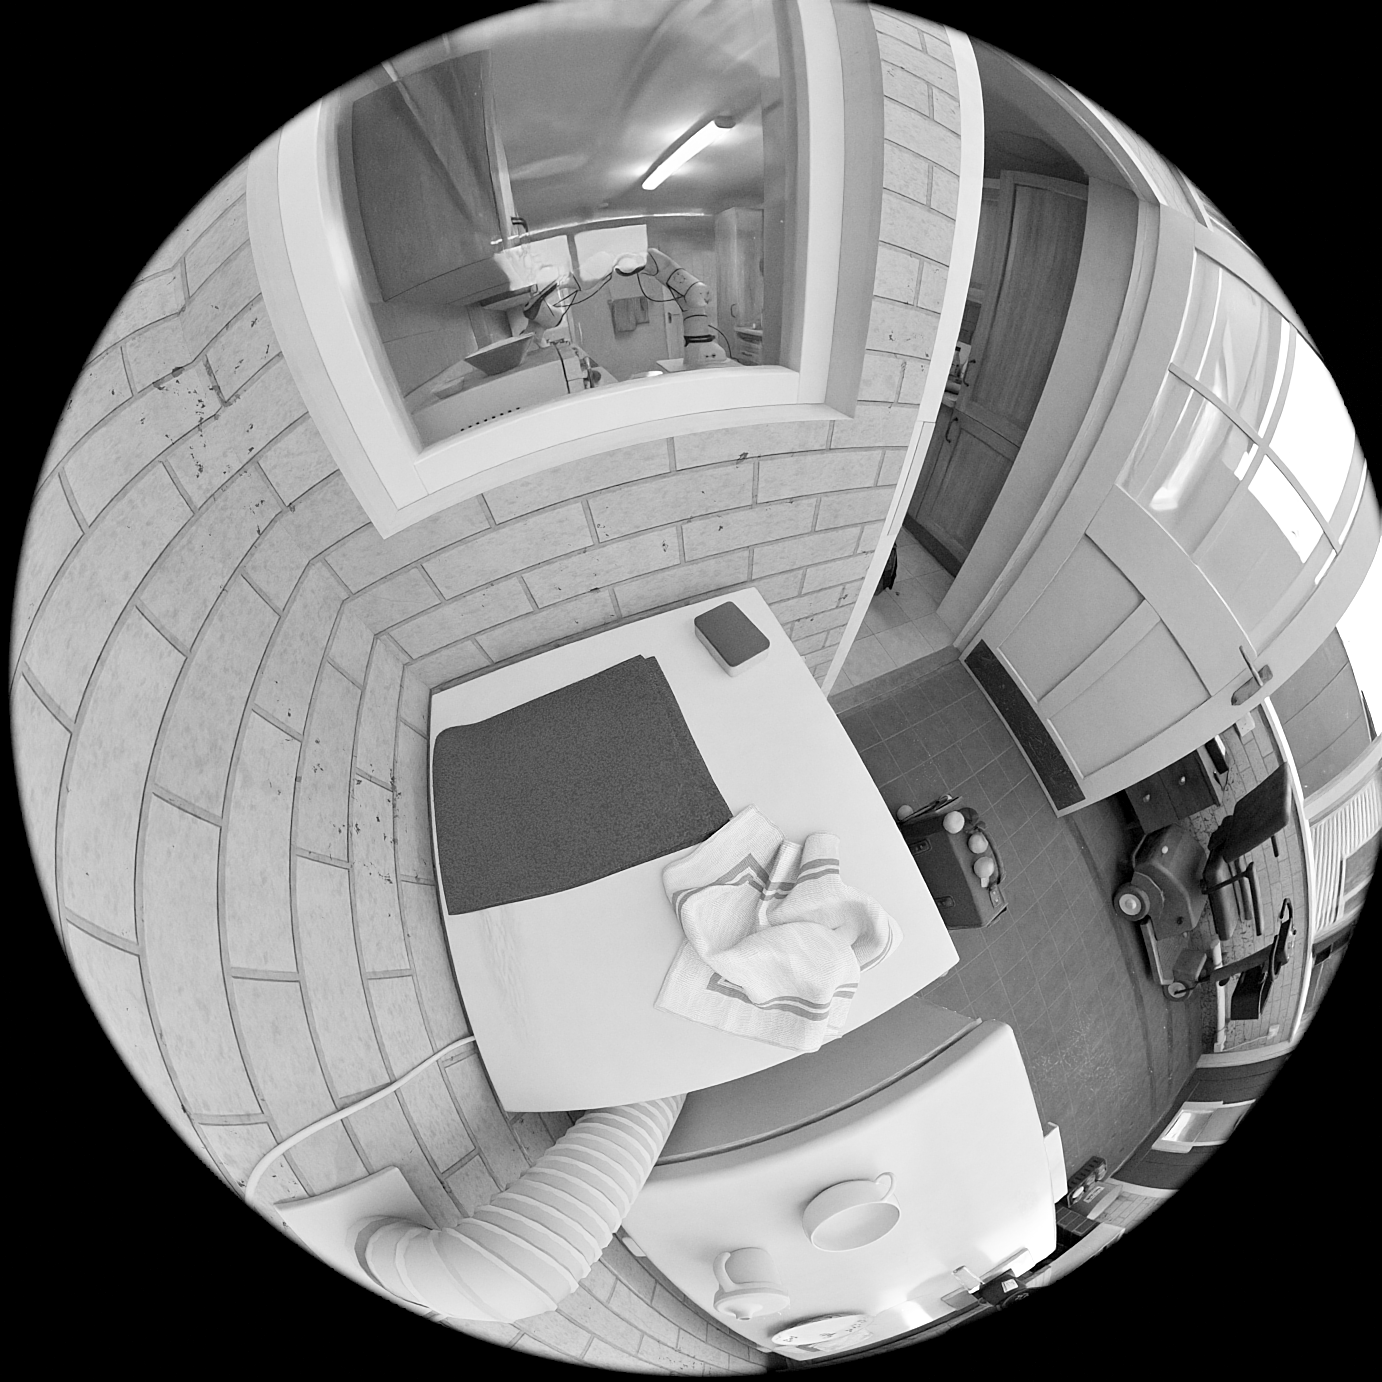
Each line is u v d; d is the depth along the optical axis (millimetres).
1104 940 711
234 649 152
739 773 416
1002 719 1300
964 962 838
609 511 419
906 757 1269
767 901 312
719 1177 155
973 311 1093
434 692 532
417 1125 101
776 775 413
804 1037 228
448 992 270
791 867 346
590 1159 136
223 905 77
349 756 291
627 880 355
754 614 543
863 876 344
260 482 167
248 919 94
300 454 182
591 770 403
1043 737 1089
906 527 2016
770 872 351
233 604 152
